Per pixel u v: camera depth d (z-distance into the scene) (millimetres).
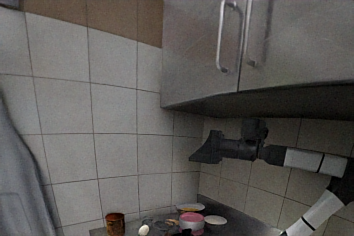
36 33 459
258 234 875
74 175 741
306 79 295
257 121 474
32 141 592
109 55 616
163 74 650
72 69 568
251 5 291
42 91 545
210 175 1090
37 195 659
